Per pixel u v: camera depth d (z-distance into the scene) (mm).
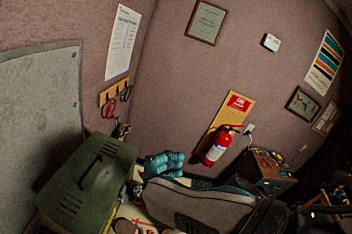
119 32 492
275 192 1019
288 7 568
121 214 349
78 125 437
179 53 882
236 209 70
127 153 383
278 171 976
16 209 144
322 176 954
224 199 79
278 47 716
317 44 638
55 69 247
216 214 74
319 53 668
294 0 522
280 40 714
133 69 886
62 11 188
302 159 1292
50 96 259
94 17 305
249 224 58
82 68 367
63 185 224
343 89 739
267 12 633
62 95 306
